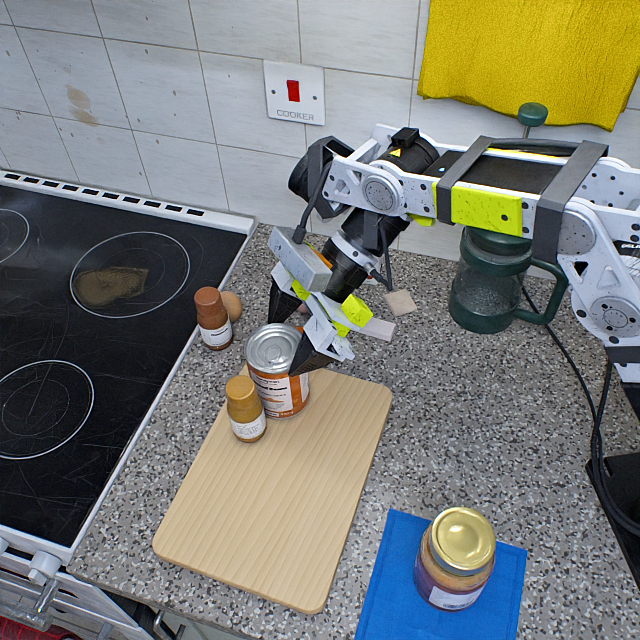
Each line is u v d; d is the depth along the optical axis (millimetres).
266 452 765
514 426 797
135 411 829
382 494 744
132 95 935
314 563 677
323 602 652
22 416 829
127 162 1049
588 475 750
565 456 768
